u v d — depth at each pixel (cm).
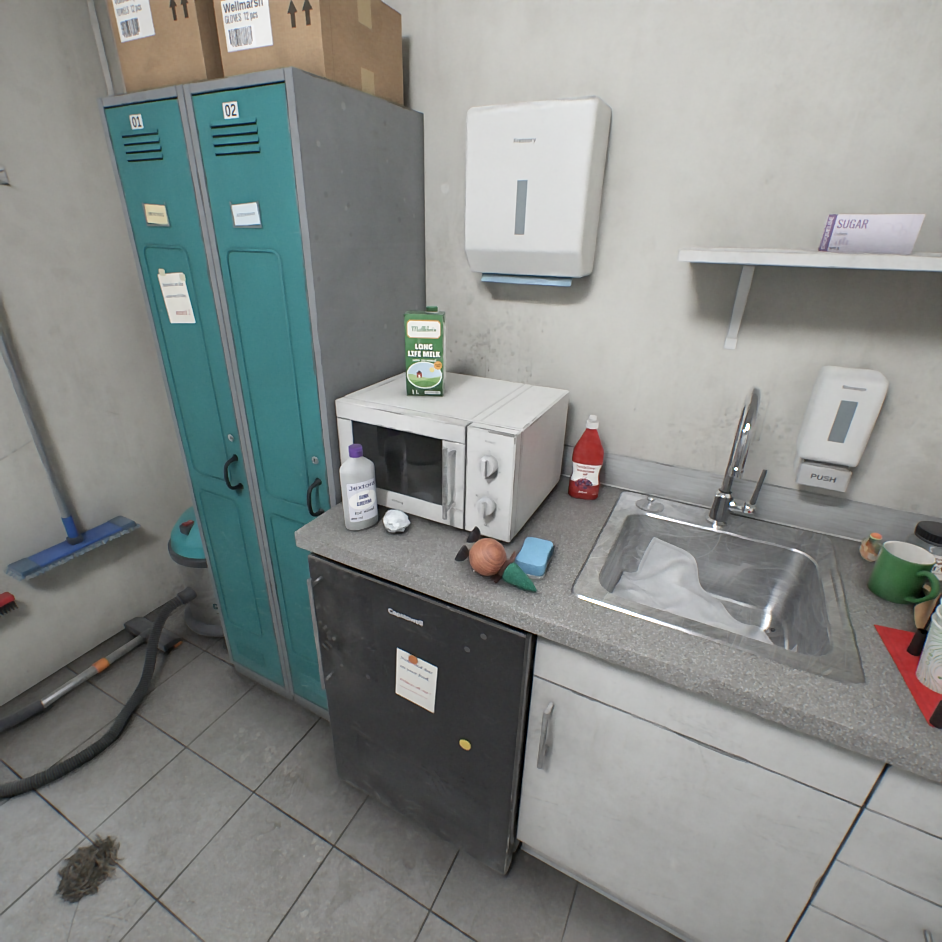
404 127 121.6
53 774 153.0
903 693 77.8
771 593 117.7
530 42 111.0
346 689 131.1
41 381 167.4
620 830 108.3
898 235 84.1
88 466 185.8
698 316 115.3
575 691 100.1
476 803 122.7
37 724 171.2
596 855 115.0
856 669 81.5
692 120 102.9
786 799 86.2
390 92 117.0
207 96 101.7
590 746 103.3
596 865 116.3
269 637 169.6
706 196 106.4
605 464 138.3
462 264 137.1
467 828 128.6
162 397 205.0
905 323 99.1
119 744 165.0
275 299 113.1
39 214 157.6
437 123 126.5
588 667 95.9
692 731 90.1
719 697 80.4
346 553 110.7
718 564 121.4
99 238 173.4
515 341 138.1
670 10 98.3
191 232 117.6
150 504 210.2
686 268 112.9
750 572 118.5
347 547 111.3
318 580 116.7
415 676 115.2
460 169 128.1
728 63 97.2
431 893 129.2
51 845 138.0
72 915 124.1
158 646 200.5
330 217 106.8
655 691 90.7
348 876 132.3
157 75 113.3
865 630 90.1
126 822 143.5
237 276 116.0
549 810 117.0
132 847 137.8
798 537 116.9
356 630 119.5
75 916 123.9
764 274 106.7
